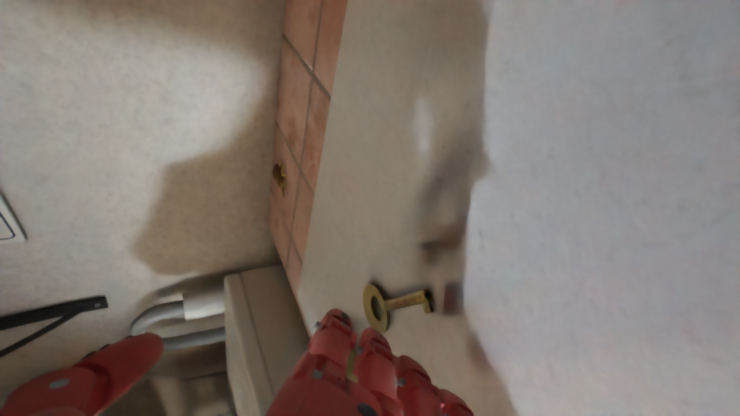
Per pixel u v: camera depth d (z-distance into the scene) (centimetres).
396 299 23.6
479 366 18.5
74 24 32.1
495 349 17.4
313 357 11.0
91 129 38.1
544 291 14.7
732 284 9.6
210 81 40.3
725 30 9.3
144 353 11.1
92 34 33.0
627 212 11.6
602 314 12.7
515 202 15.5
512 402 16.8
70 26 32.1
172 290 57.7
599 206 12.4
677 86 10.0
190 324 64.6
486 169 16.7
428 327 22.0
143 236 49.3
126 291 54.0
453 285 19.6
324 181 33.8
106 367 9.7
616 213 11.9
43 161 38.1
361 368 14.4
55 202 41.3
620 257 11.9
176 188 46.8
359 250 29.1
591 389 13.2
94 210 43.9
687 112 9.9
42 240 43.6
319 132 33.8
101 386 9.5
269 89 43.6
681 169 10.1
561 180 13.5
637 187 11.2
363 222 27.9
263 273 51.6
